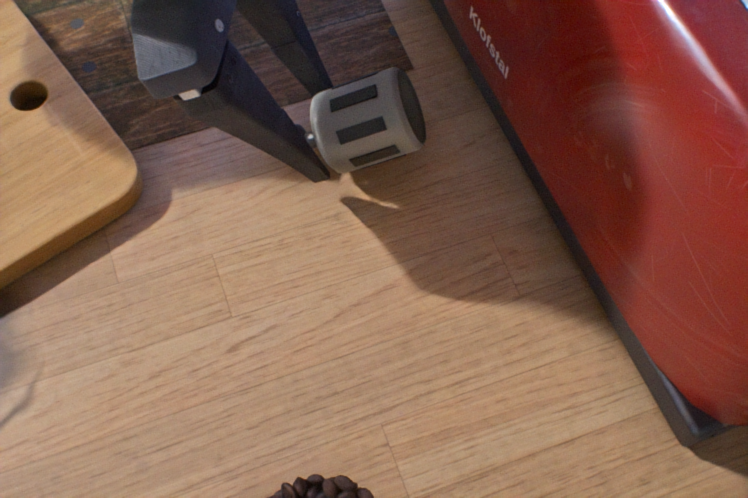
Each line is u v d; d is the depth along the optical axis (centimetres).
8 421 46.5
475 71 54.9
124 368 47.9
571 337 49.0
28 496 44.8
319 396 47.3
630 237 42.5
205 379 47.6
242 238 51.5
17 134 52.2
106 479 45.2
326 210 52.4
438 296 50.0
